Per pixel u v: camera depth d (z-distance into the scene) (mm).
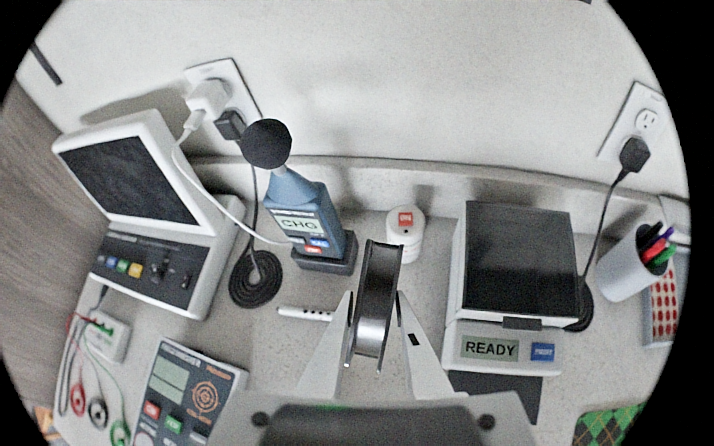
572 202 300
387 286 192
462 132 289
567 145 253
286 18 216
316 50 243
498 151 297
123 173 343
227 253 445
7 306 327
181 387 335
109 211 463
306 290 402
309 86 283
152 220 433
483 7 167
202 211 380
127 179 353
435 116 281
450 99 257
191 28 233
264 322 392
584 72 176
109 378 391
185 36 242
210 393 326
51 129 410
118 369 397
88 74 294
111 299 469
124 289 414
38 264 416
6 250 334
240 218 470
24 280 378
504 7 160
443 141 308
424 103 270
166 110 353
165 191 350
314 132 345
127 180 355
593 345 276
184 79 298
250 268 430
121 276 427
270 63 264
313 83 279
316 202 269
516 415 75
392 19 200
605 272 290
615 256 270
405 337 157
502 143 285
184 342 400
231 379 331
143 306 446
